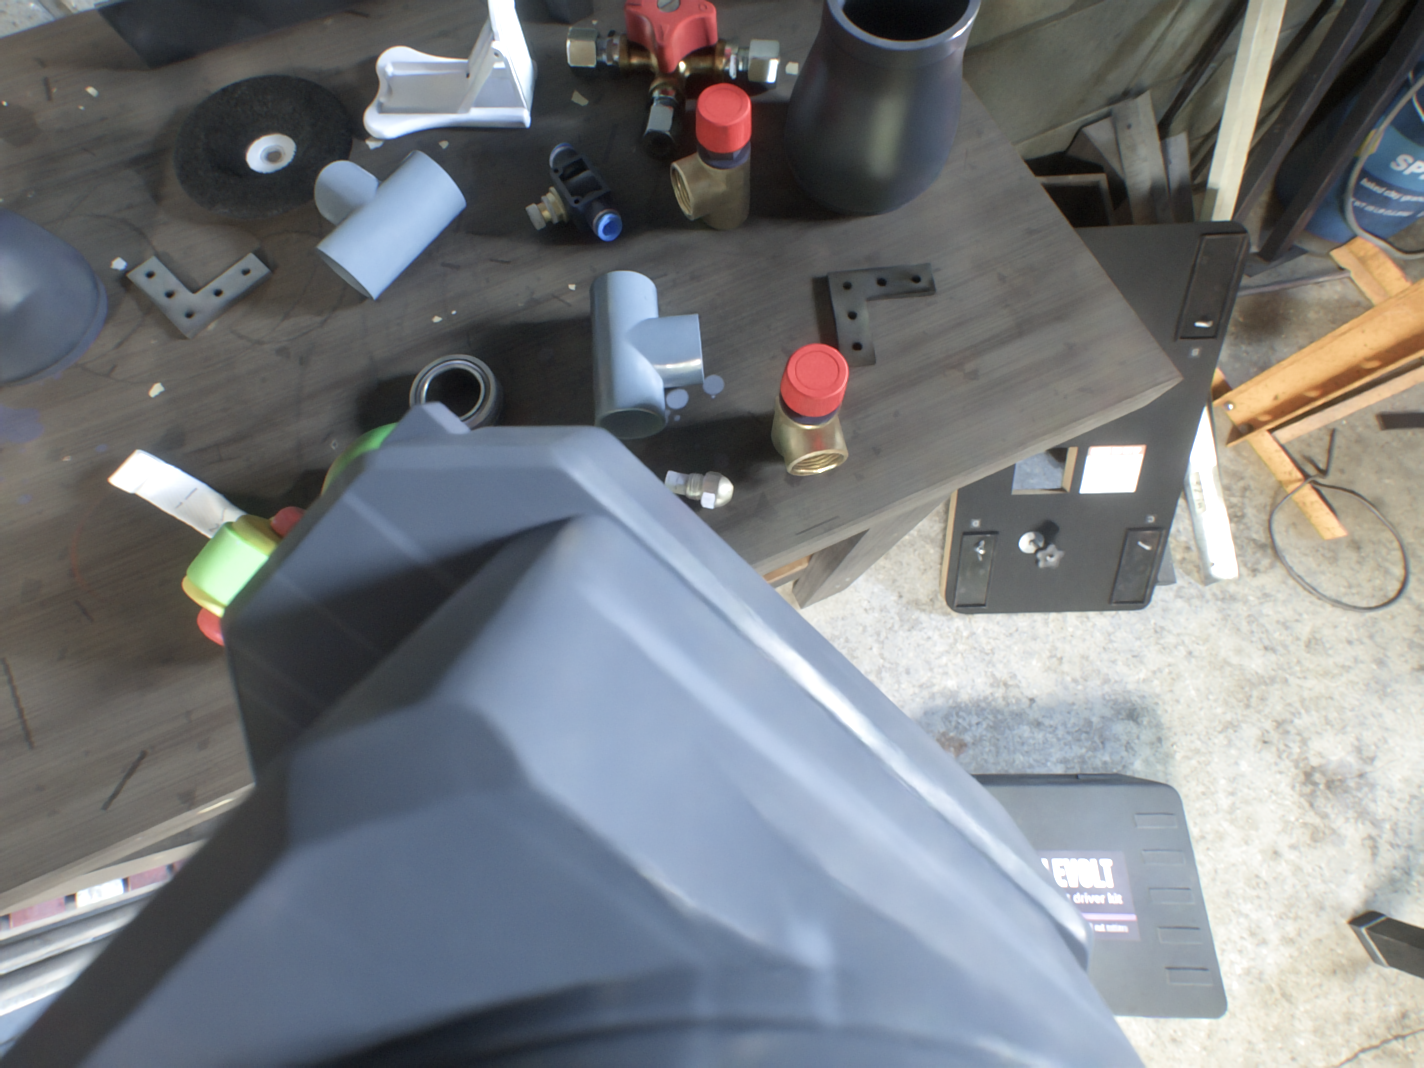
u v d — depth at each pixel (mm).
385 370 351
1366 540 1101
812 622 1094
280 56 419
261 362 355
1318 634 1059
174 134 403
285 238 378
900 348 344
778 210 372
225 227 382
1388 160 1117
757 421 334
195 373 354
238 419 345
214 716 301
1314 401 1012
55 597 320
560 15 416
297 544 62
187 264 375
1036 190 369
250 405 347
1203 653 1057
